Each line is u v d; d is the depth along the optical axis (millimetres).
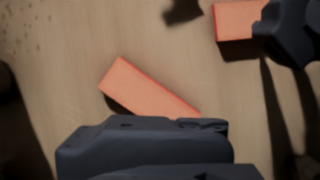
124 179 78
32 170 296
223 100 283
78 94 283
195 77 280
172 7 270
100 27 273
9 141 291
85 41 275
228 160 98
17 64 278
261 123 287
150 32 273
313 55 159
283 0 153
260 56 276
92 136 102
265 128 288
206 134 98
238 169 89
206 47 275
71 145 103
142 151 98
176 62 278
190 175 84
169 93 270
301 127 288
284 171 295
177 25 272
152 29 273
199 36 274
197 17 271
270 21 167
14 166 296
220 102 284
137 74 267
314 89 281
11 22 271
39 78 280
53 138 290
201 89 282
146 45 275
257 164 294
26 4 269
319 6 126
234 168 90
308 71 278
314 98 283
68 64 278
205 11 270
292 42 157
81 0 269
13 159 294
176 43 275
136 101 271
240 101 283
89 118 287
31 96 283
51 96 283
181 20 272
